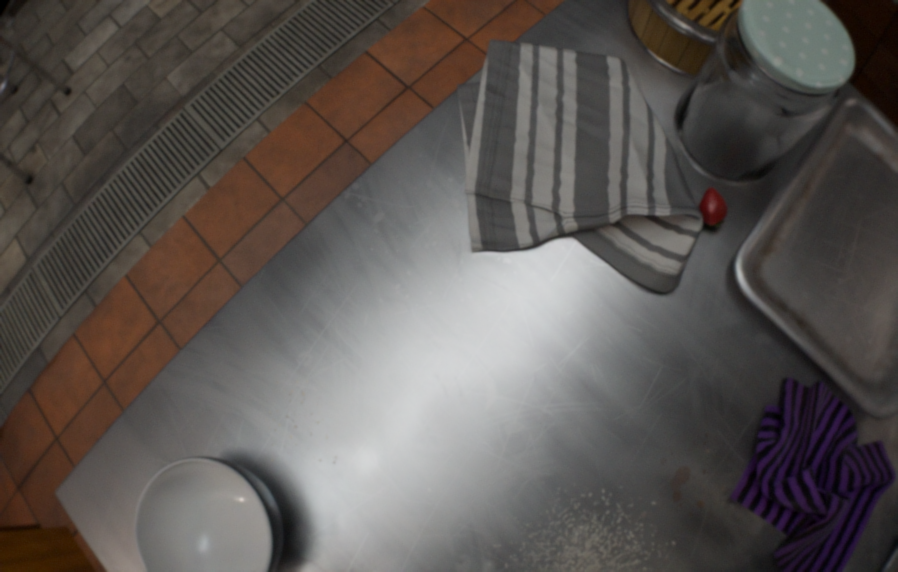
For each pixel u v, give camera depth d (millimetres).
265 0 1510
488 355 431
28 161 1427
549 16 498
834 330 426
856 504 392
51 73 1499
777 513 394
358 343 435
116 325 1302
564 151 457
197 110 1442
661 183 431
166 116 1433
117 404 1259
